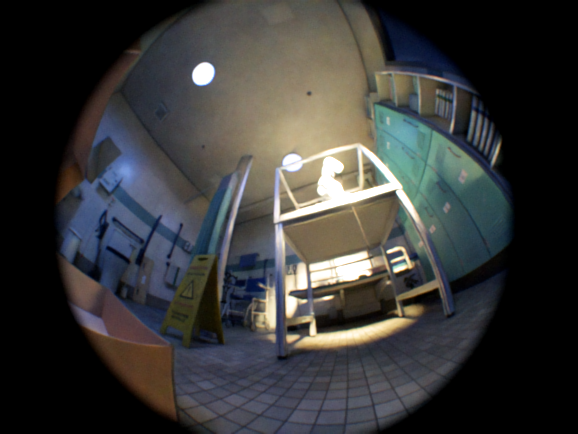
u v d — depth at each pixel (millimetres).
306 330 1553
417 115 579
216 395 121
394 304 1483
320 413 82
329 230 1051
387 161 1327
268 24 637
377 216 932
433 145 528
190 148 2141
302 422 62
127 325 117
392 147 1102
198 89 1329
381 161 1477
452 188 469
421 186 838
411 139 750
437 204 670
